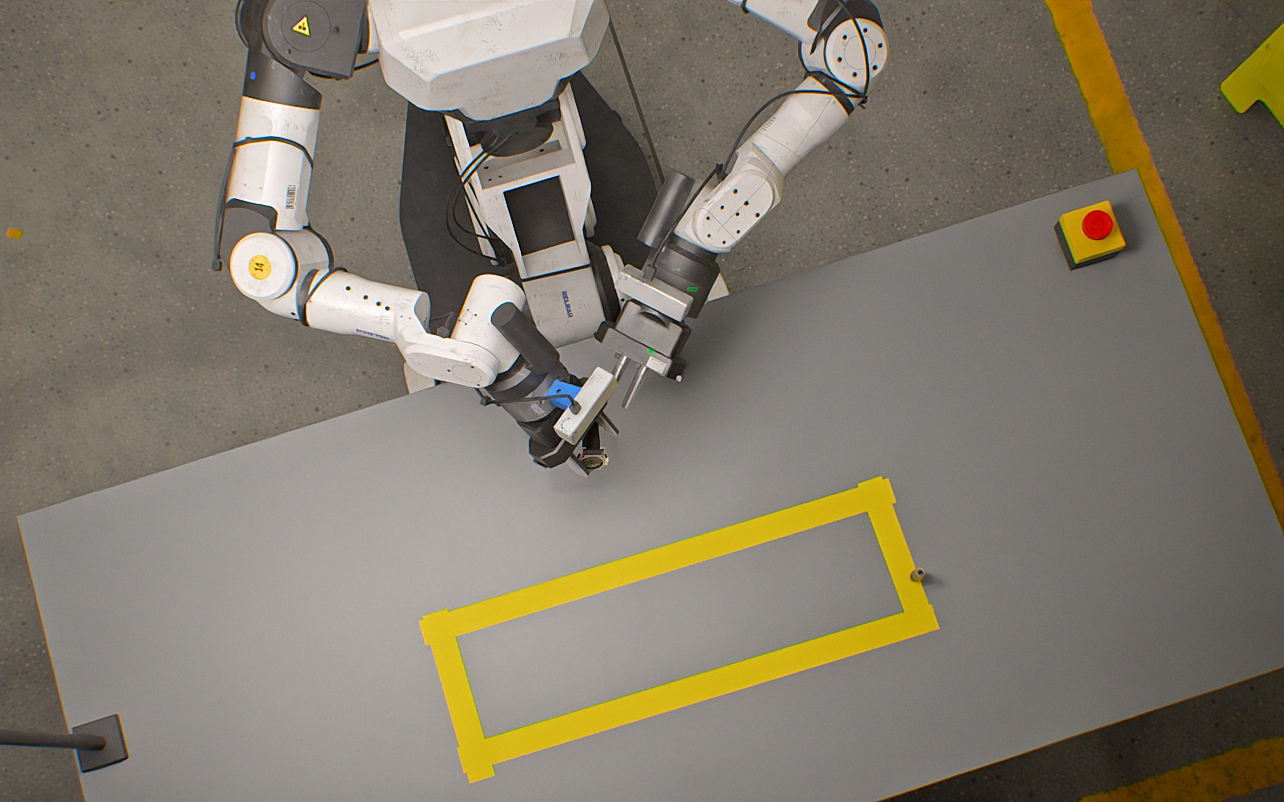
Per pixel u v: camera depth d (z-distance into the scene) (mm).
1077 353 2330
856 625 2253
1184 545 2273
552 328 2506
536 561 2275
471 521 2288
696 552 2276
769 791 2209
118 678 2247
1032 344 2334
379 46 1970
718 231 2028
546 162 2393
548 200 2424
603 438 2310
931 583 2265
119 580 2274
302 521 2289
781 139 2044
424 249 2979
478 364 1909
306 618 2261
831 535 2279
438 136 3024
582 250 2434
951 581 2265
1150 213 2372
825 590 2264
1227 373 3094
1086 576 2265
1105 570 2266
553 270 2455
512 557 2277
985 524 2281
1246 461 2296
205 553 2281
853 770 2213
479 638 2254
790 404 2318
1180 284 2350
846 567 2270
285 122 1934
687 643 2250
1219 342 3106
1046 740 2219
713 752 2220
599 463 2138
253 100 1933
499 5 1916
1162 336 2334
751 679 2239
